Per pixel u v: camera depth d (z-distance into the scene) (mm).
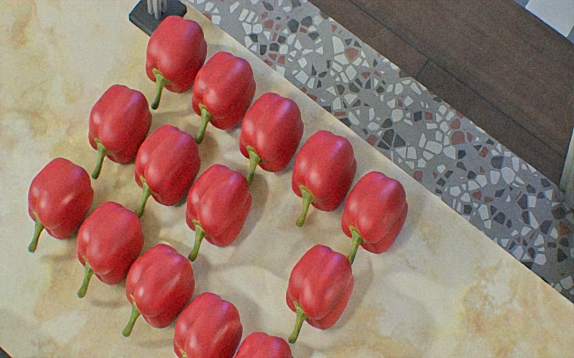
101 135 1985
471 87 2946
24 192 2022
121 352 1925
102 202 2017
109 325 1941
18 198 2018
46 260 1980
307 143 1986
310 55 2974
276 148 1979
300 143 2057
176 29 2052
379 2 3029
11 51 2118
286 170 2040
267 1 3027
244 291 1963
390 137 2897
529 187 2853
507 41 2992
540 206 2836
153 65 2050
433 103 2929
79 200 1959
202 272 1974
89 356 1923
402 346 1932
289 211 2013
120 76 2101
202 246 1990
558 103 2933
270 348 1855
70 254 1984
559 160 2878
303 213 1981
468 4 3029
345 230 1976
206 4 3024
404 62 2969
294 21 3008
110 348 1928
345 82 2948
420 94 2938
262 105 2006
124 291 1962
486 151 2885
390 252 1989
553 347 1932
